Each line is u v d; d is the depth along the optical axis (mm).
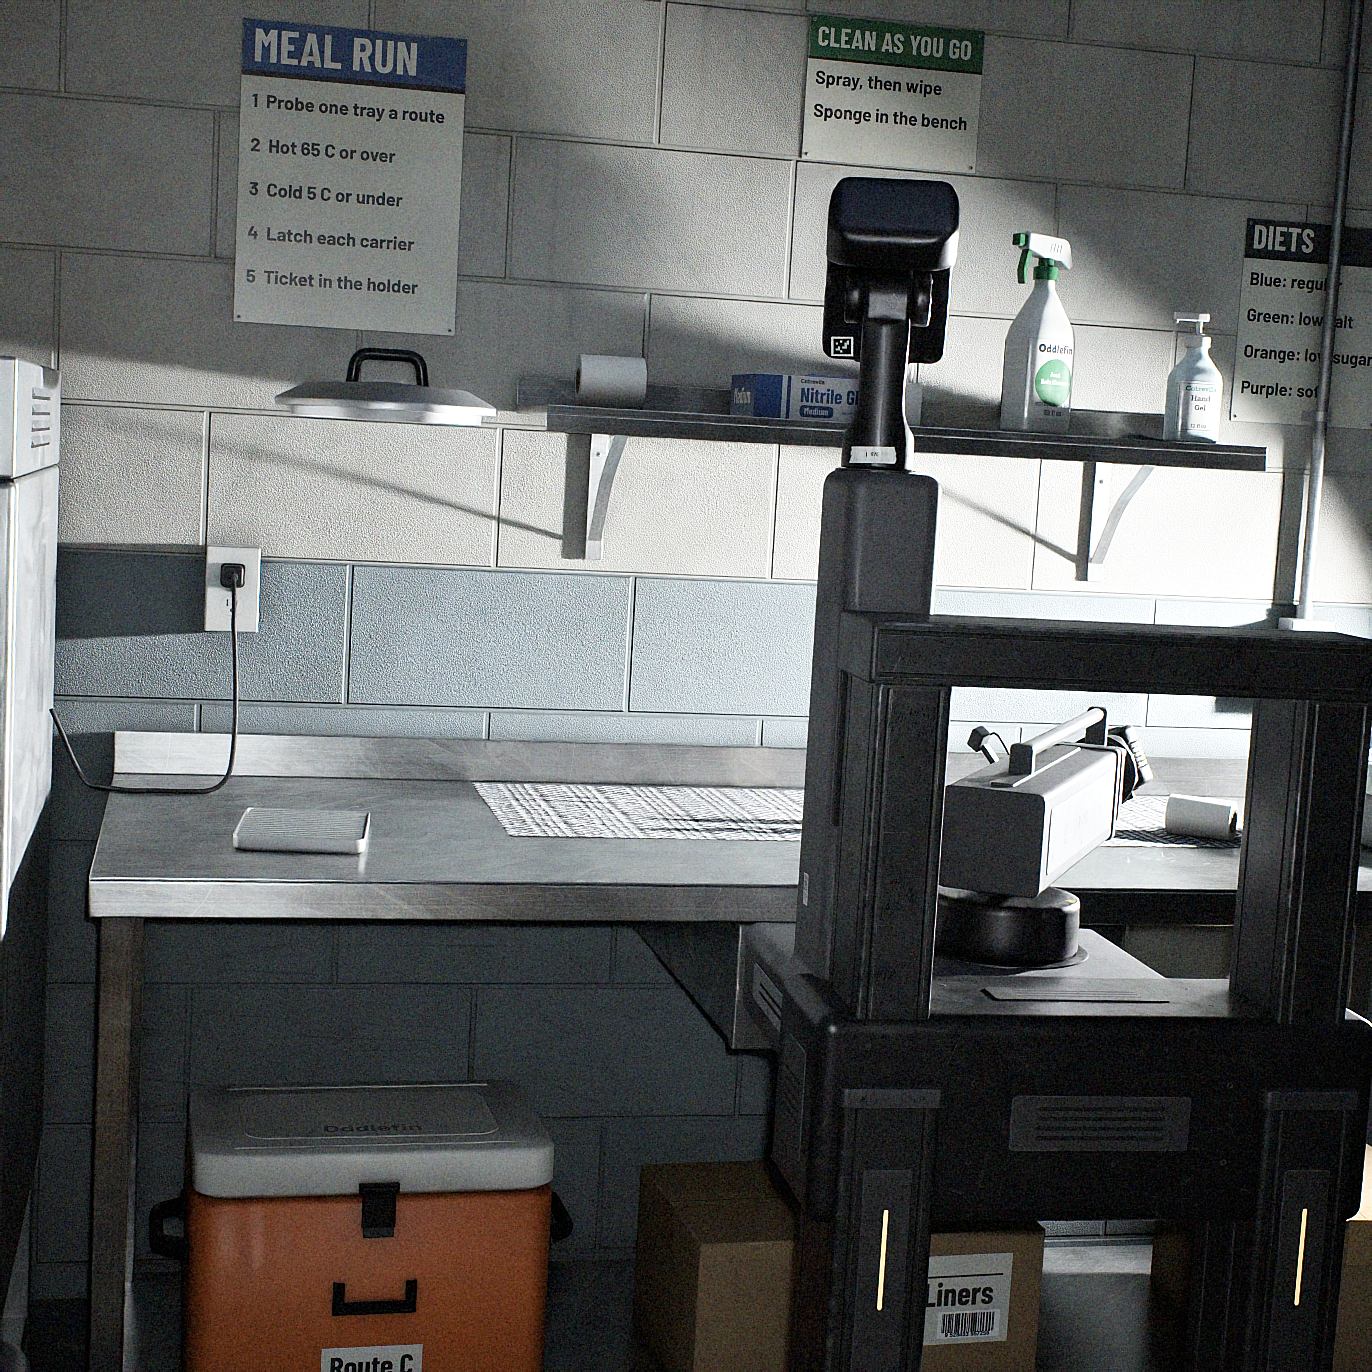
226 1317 2568
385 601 3059
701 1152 3258
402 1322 2621
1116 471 3268
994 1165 1743
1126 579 3293
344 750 3054
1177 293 3255
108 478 2959
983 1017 1735
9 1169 2426
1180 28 3207
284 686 3043
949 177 3159
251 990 3084
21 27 2867
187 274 2949
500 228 3031
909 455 1837
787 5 3079
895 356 1815
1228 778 3348
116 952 2373
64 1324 3084
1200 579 3318
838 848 1792
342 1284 2590
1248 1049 1767
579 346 3074
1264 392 3302
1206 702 3345
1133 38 3193
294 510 3017
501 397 3059
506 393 3060
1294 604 3357
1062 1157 1752
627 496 3114
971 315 3191
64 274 2915
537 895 2432
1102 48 3185
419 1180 2604
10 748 2261
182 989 3063
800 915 1897
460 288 3029
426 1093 2823
